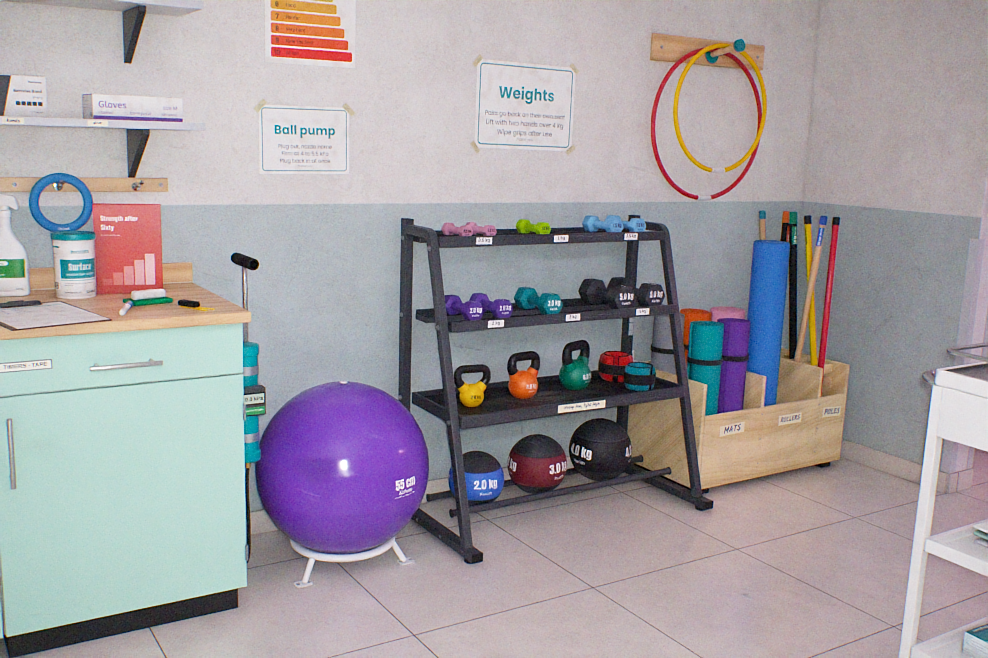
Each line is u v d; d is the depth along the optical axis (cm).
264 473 283.3
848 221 414.6
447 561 307.7
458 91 334.5
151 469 247.1
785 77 415.5
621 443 351.8
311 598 280.1
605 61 364.7
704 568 308.9
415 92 326.1
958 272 373.7
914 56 382.6
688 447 360.5
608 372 367.7
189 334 246.1
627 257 382.0
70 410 234.2
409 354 334.9
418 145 330.2
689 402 361.5
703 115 395.0
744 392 387.3
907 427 397.7
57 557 238.7
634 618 274.8
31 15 262.3
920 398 391.6
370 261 328.5
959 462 385.9
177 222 292.6
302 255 315.4
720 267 415.3
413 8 320.3
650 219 390.0
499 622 269.9
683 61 379.5
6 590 233.7
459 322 311.5
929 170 380.8
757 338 383.9
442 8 325.8
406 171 329.6
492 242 323.2
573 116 361.5
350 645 255.0
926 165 381.8
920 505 214.8
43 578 237.8
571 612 277.1
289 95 303.7
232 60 292.6
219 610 270.0
